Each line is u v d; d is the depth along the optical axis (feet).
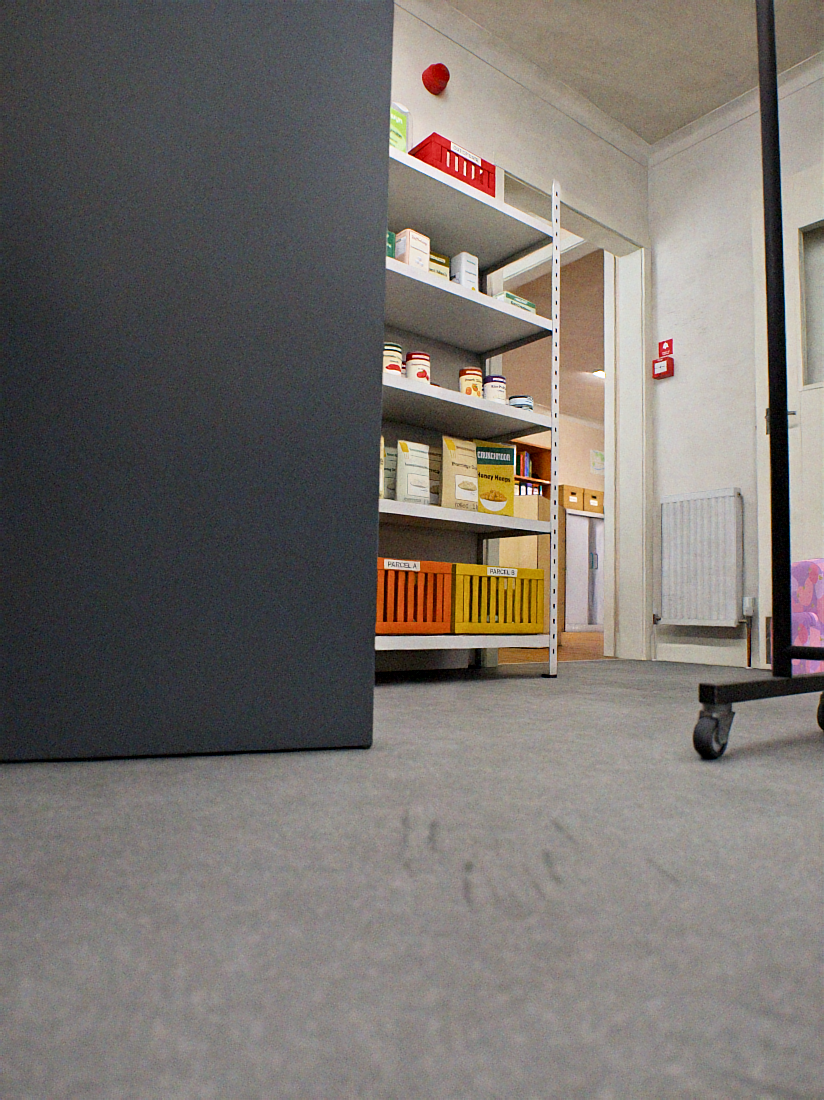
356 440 3.733
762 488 9.485
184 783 2.851
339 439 3.700
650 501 11.291
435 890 1.836
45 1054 1.112
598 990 1.358
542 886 1.878
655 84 10.153
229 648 3.433
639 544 11.227
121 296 3.349
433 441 8.684
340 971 1.410
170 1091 1.038
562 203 10.364
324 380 3.689
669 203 11.433
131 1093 1.030
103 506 3.266
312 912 1.683
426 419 8.093
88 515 3.240
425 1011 1.275
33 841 2.107
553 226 8.122
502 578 7.489
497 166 9.531
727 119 10.646
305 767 3.199
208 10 3.583
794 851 2.186
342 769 3.180
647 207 11.741
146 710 3.279
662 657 10.959
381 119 3.900
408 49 8.729
